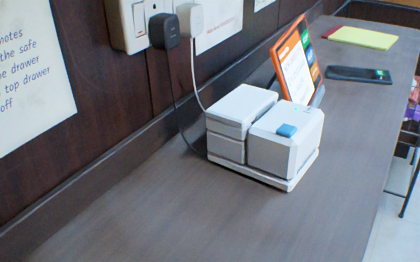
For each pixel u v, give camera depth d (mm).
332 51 1096
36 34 421
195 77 760
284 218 527
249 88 648
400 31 1256
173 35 538
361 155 651
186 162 645
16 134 433
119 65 557
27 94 432
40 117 456
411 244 1591
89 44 497
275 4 1037
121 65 561
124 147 592
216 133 599
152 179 608
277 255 473
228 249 482
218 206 550
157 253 480
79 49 484
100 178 563
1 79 397
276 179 567
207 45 763
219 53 824
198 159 652
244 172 599
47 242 499
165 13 539
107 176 575
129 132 619
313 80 830
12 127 425
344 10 1866
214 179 604
